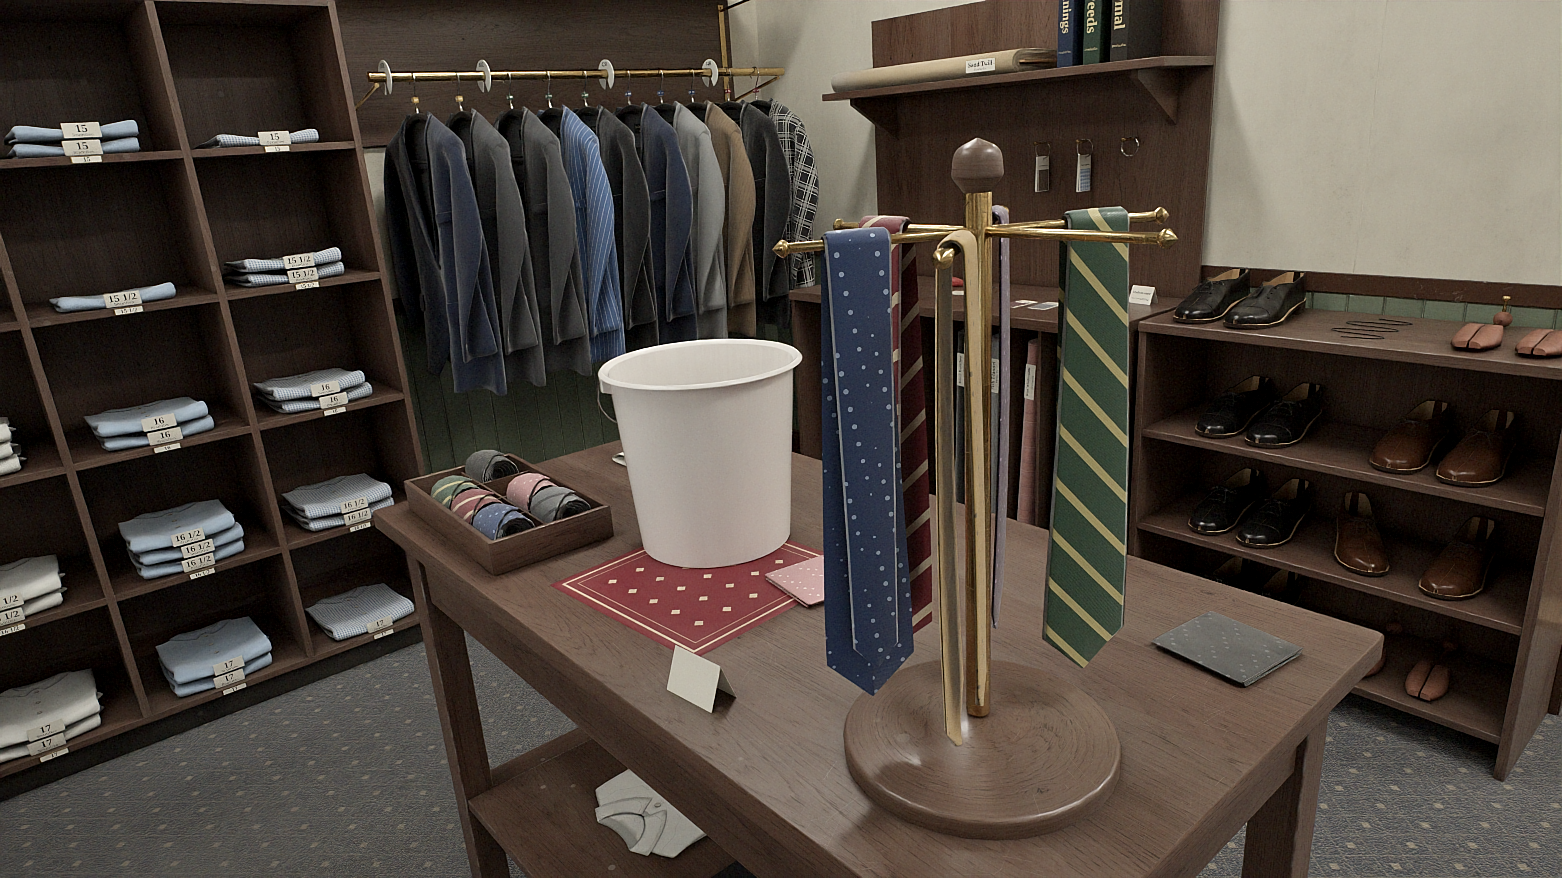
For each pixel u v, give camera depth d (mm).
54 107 2354
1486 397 2135
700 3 3478
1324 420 2407
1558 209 1982
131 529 2479
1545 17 1923
